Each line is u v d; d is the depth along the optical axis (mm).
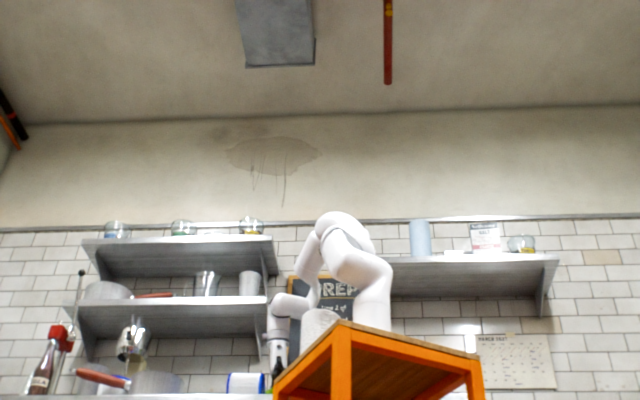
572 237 2940
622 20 3051
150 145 3494
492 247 2652
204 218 3158
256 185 3266
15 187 3373
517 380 2539
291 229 3079
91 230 3165
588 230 2958
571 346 2618
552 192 3107
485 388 2528
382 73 3324
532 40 3148
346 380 1356
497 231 2696
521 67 3273
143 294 2913
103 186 3334
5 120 3496
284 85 3400
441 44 3179
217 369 2664
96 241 2785
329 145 3401
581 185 3121
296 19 2851
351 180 3242
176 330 2724
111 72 3364
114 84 3424
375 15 3064
